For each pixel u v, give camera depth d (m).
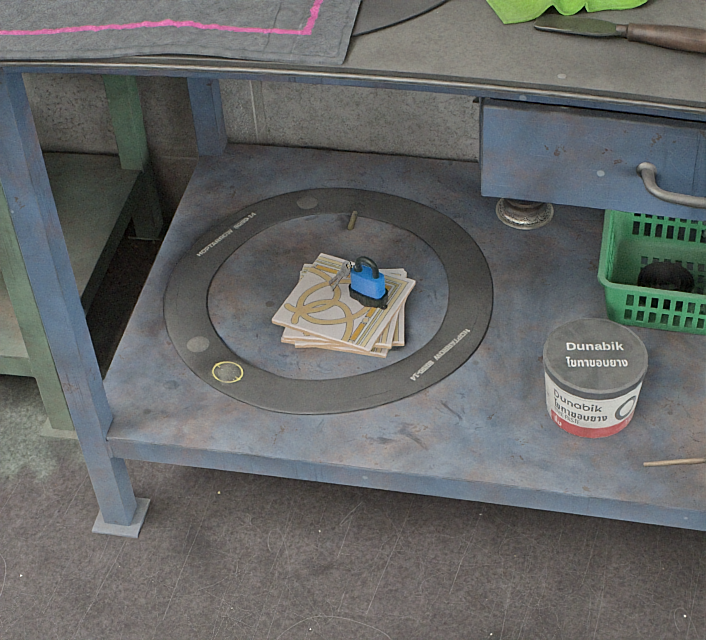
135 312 2.012
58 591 1.979
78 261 2.146
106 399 1.858
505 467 1.803
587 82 1.228
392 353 1.931
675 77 1.228
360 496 2.044
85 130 2.296
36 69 1.378
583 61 1.248
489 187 1.392
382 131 2.184
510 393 1.876
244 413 1.884
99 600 1.966
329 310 1.942
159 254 2.082
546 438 1.827
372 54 1.270
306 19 1.297
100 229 2.187
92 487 2.086
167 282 2.044
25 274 1.875
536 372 1.896
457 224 2.074
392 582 1.954
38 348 2.000
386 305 1.928
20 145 1.464
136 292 2.326
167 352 1.960
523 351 1.920
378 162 2.179
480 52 1.263
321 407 1.875
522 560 1.962
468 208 2.101
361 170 2.169
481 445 1.827
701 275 1.988
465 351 1.920
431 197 2.121
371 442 1.840
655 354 1.904
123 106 2.163
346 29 1.282
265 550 1.999
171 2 1.312
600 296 1.975
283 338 1.950
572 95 1.231
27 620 1.954
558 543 1.975
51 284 1.640
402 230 2.079
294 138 2.230
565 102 1.290
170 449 1.869
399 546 1.988
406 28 1.294
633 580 1.931
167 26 1.301
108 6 1.334
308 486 2.061
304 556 1.988
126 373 1.941
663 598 1.911
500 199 2.104
